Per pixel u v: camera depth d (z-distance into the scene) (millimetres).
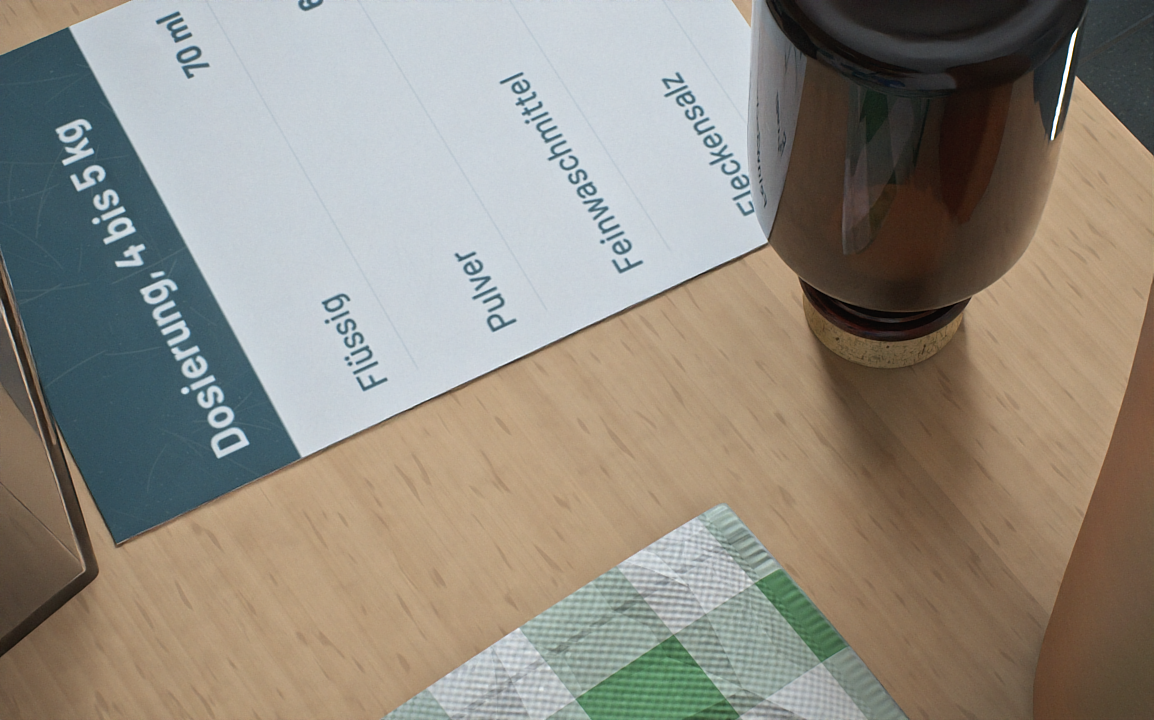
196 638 506
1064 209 545
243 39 569
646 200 548
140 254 545
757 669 492
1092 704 452
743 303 537
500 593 509
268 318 537
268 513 518
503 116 558
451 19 570
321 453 523
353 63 566
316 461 523
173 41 569
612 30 568
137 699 500
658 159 553
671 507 516
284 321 537
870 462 520
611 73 563
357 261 543
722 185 549
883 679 499
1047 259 540
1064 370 528
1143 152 551
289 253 544
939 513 514
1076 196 547
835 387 527
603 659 493
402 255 543
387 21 570
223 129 559
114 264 544
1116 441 420
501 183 551
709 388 528
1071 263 539
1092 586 439
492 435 524
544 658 494
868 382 528
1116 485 419
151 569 513
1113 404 524
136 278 542
